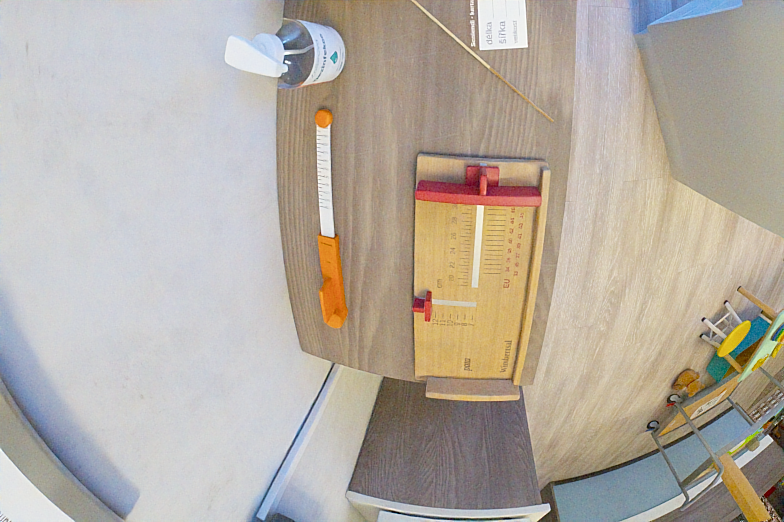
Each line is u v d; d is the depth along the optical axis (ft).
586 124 3.556
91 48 0.351
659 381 2.757
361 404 1.516
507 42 1.250
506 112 1.217
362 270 1.115
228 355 0.499
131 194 0.403
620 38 3.693
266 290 0.924
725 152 2.288
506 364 0.998
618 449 2.182
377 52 1.250
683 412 1.778
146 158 0.500
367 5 1.276
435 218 1.120
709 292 3.085
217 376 0.356
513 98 1.224
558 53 1.247
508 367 0.995
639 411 2.579
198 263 0.589
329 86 1.231
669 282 3.181
